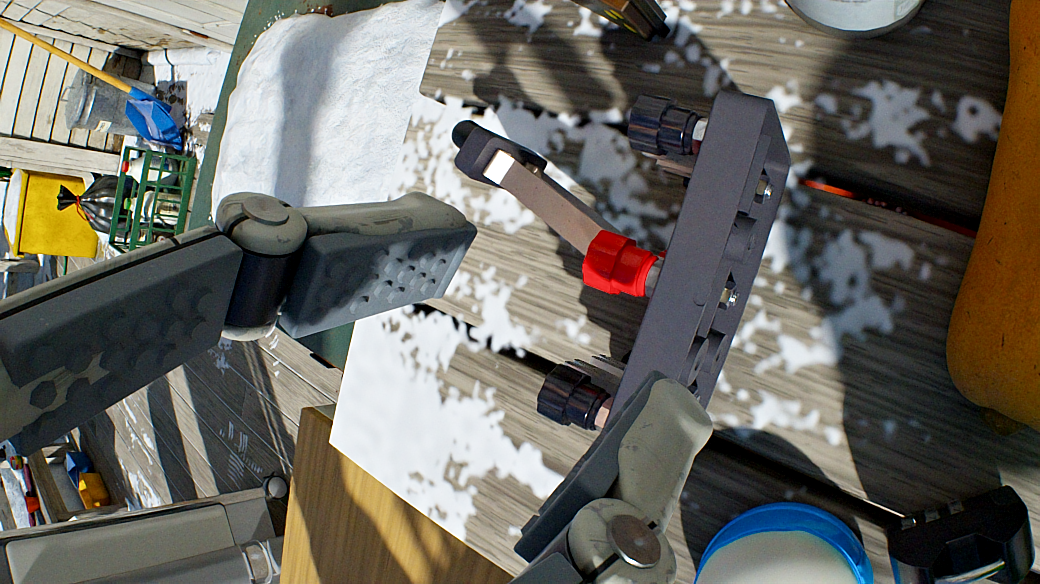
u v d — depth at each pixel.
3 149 2.082
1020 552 0.094
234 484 1.793
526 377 0.223
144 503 2.330
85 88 2.029
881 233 0.151
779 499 0.167
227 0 1.235
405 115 0.504
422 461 0.252
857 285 0.155
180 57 2.133
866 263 0.154
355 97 0.532
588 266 0.134
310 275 0.071
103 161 2.540
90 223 2.105
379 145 0.517
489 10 0.238
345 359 0.575
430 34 0.502
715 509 0.179
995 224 0.107
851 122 0.156
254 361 1.709
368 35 0.535
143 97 2.041
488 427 0.232
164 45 2.181
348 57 0.541
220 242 0.060
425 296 0.100
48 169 2.332
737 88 0.177
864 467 0.152
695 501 0.183
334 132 0.549
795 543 0.138
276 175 0.612
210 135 0.778
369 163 0.525
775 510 0.157
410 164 0.261
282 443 1.617
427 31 0.504
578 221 0.161
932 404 0.141
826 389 0.160
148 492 2.291
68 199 1.943
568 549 0.051
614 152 0.203
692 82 0.186
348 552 0.573
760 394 0.172
